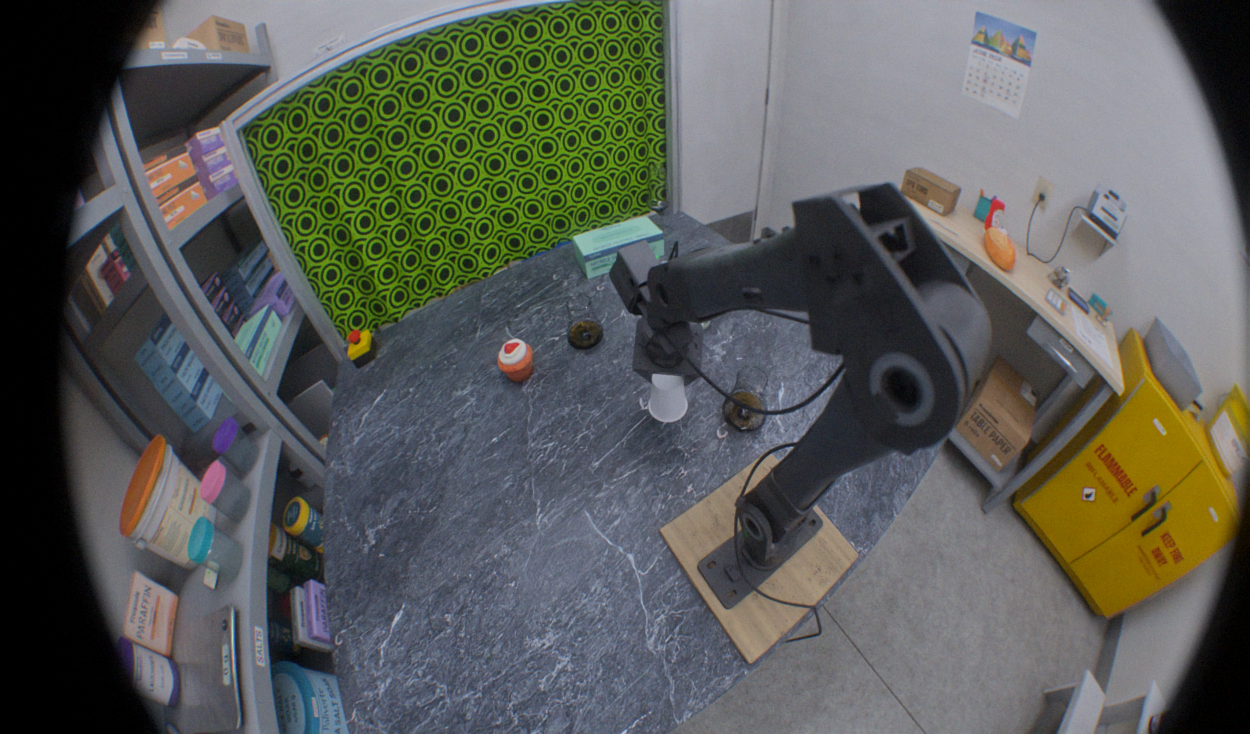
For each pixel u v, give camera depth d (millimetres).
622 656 369
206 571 203
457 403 652
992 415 1017
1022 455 1209
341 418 624
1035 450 1101
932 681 704
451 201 780
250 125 320
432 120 630
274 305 580
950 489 1182
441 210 787
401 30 430
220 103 359
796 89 1728
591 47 730
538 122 800
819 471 239
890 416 153
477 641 368
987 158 977
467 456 571
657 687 341
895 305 131
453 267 903
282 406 489
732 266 236
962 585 903
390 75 507
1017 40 564
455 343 775
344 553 423
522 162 838
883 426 160
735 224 2332
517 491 529
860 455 197
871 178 1605
